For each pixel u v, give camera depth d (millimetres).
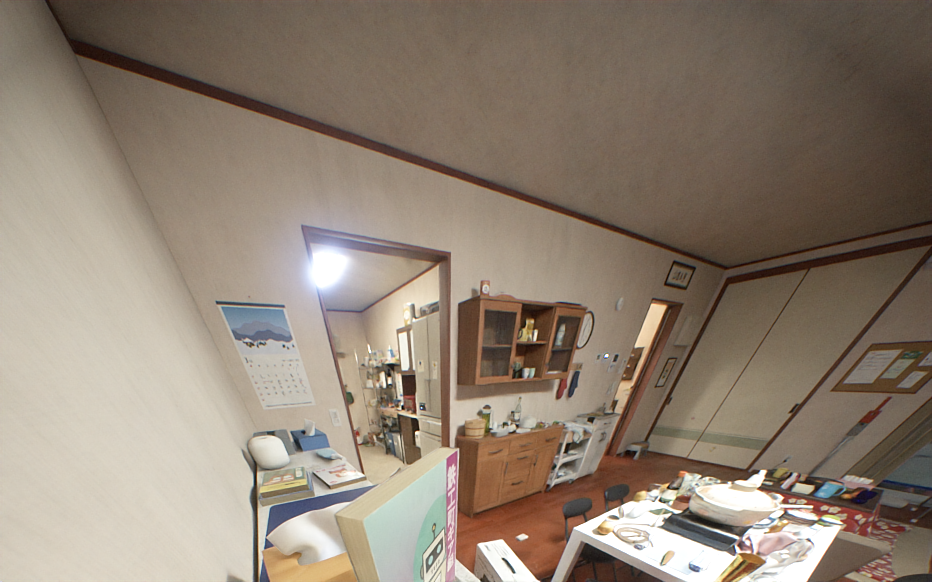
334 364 1702
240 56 905
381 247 1514
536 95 1081
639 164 1483
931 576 969
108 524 162
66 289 226
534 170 1500
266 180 1178
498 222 1725
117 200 559
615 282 2480
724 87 1072
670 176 1589
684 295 3101
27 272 186
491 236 1749
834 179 1661
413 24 841
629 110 1160
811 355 2952
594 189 1684
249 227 1227
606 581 1950
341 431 1959
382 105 1097
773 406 3312
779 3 817
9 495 115
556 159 1425
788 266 2865
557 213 1878
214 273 1250
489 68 975
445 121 1180
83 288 255
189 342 679
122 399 240
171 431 319
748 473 3651
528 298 2126
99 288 290
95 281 288
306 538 290
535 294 2138
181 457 316
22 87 316
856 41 922
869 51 954
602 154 1402
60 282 221
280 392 1636
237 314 1360
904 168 1576
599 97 1098
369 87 1024
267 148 1133
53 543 125
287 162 1179
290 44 879
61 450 151
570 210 1906
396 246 1524
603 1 802
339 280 3125
